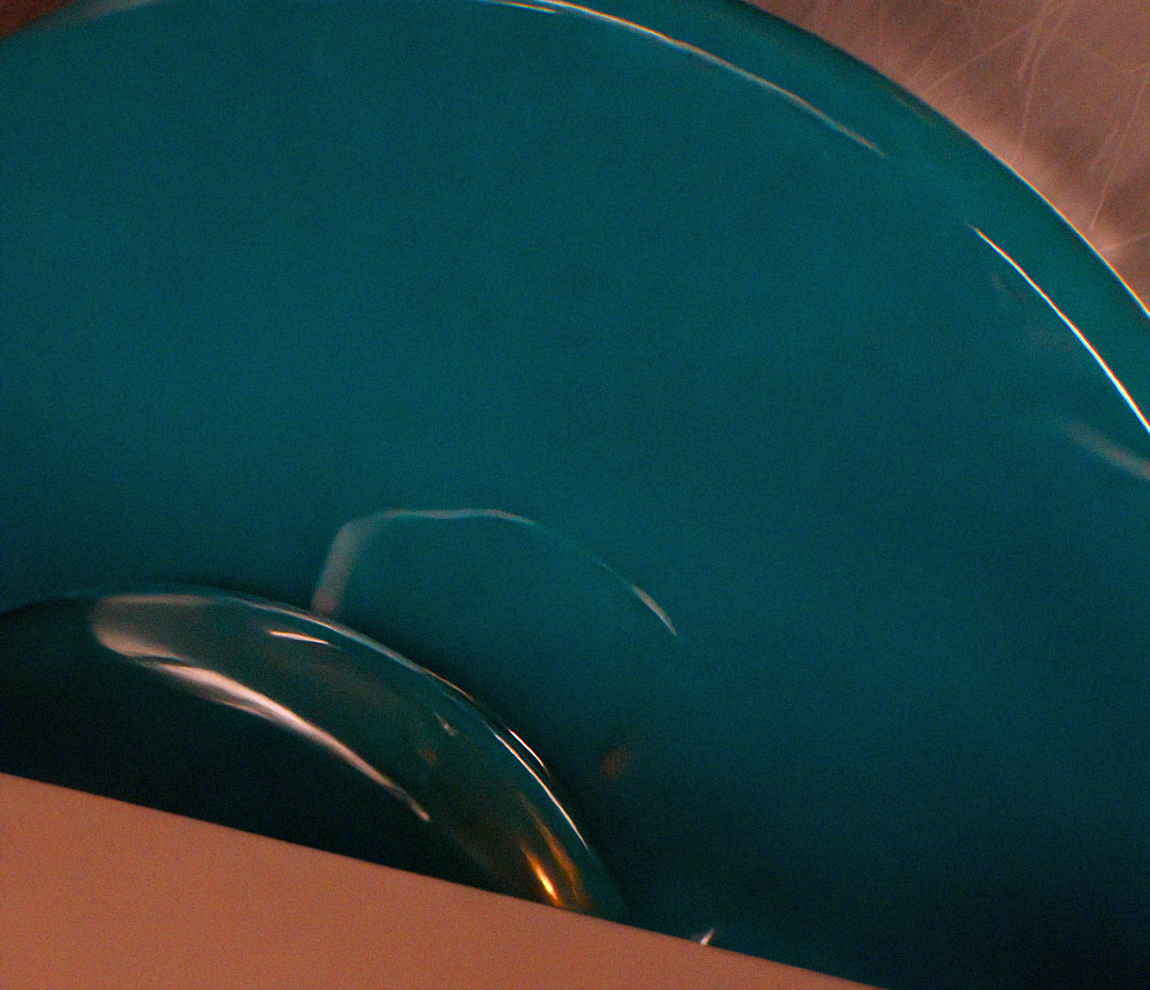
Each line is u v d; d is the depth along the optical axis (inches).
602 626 3.73
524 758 3.26
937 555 3.44
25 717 3.40
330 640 3.25
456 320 3.67
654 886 3.87
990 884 3.60
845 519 3.49
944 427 3.37
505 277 3.60
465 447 3.74
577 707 3.81
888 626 3.52
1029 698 3.46
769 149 3.34
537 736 3.86
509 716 3.87
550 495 3.70
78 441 4.11
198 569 4.07
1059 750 3.47
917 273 3.31
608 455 3.62
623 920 3.24
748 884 3.79
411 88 3.57
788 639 3.60
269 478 3.94
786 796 3.70
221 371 3.91
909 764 3.59
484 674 3.87
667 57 3.36
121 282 3.95
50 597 3.50
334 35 3.60
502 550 3.77
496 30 3.47
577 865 3.19
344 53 3.60
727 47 3.33
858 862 3.69
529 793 3.20
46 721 3.38
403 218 3.65
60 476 4.16
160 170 3.83
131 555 4.14
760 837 3.75
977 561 3.42
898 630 3.51
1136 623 3.35
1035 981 3.63
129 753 3.33
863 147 3.28
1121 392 3.24
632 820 3.84
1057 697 3.44
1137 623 3.35
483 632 3.84
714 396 3.51
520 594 3.78
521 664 3.83
